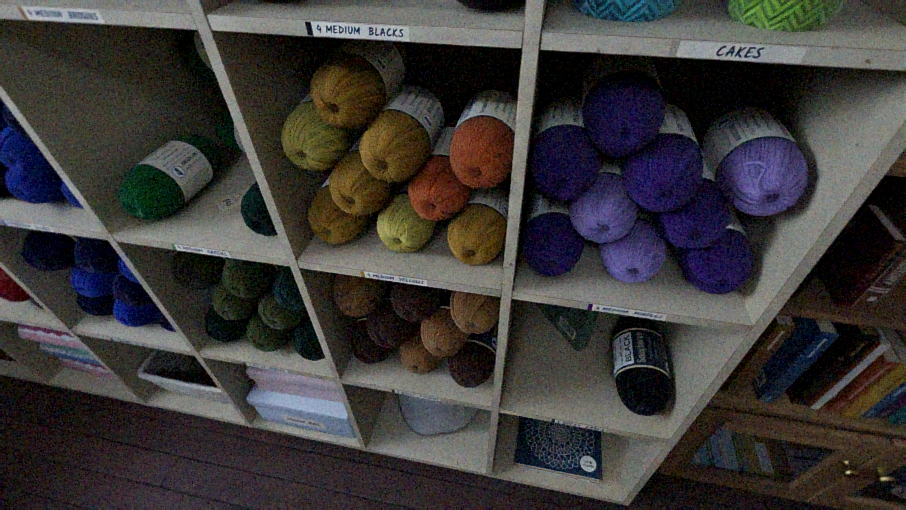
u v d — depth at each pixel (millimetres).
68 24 619
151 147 777
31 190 733
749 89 674
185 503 1142
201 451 1241
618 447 1144
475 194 645
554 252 584
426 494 1153
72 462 1221
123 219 742
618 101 456
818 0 355
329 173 741
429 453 1136
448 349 793
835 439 853
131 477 1190
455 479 1180
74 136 646
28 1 480
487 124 529
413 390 890
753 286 587
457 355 853
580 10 425
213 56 465
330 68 509
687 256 595
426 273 651
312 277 730
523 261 668
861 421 853
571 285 631
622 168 544
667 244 694
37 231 877
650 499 1139
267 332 901
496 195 651
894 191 644
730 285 572
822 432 850
